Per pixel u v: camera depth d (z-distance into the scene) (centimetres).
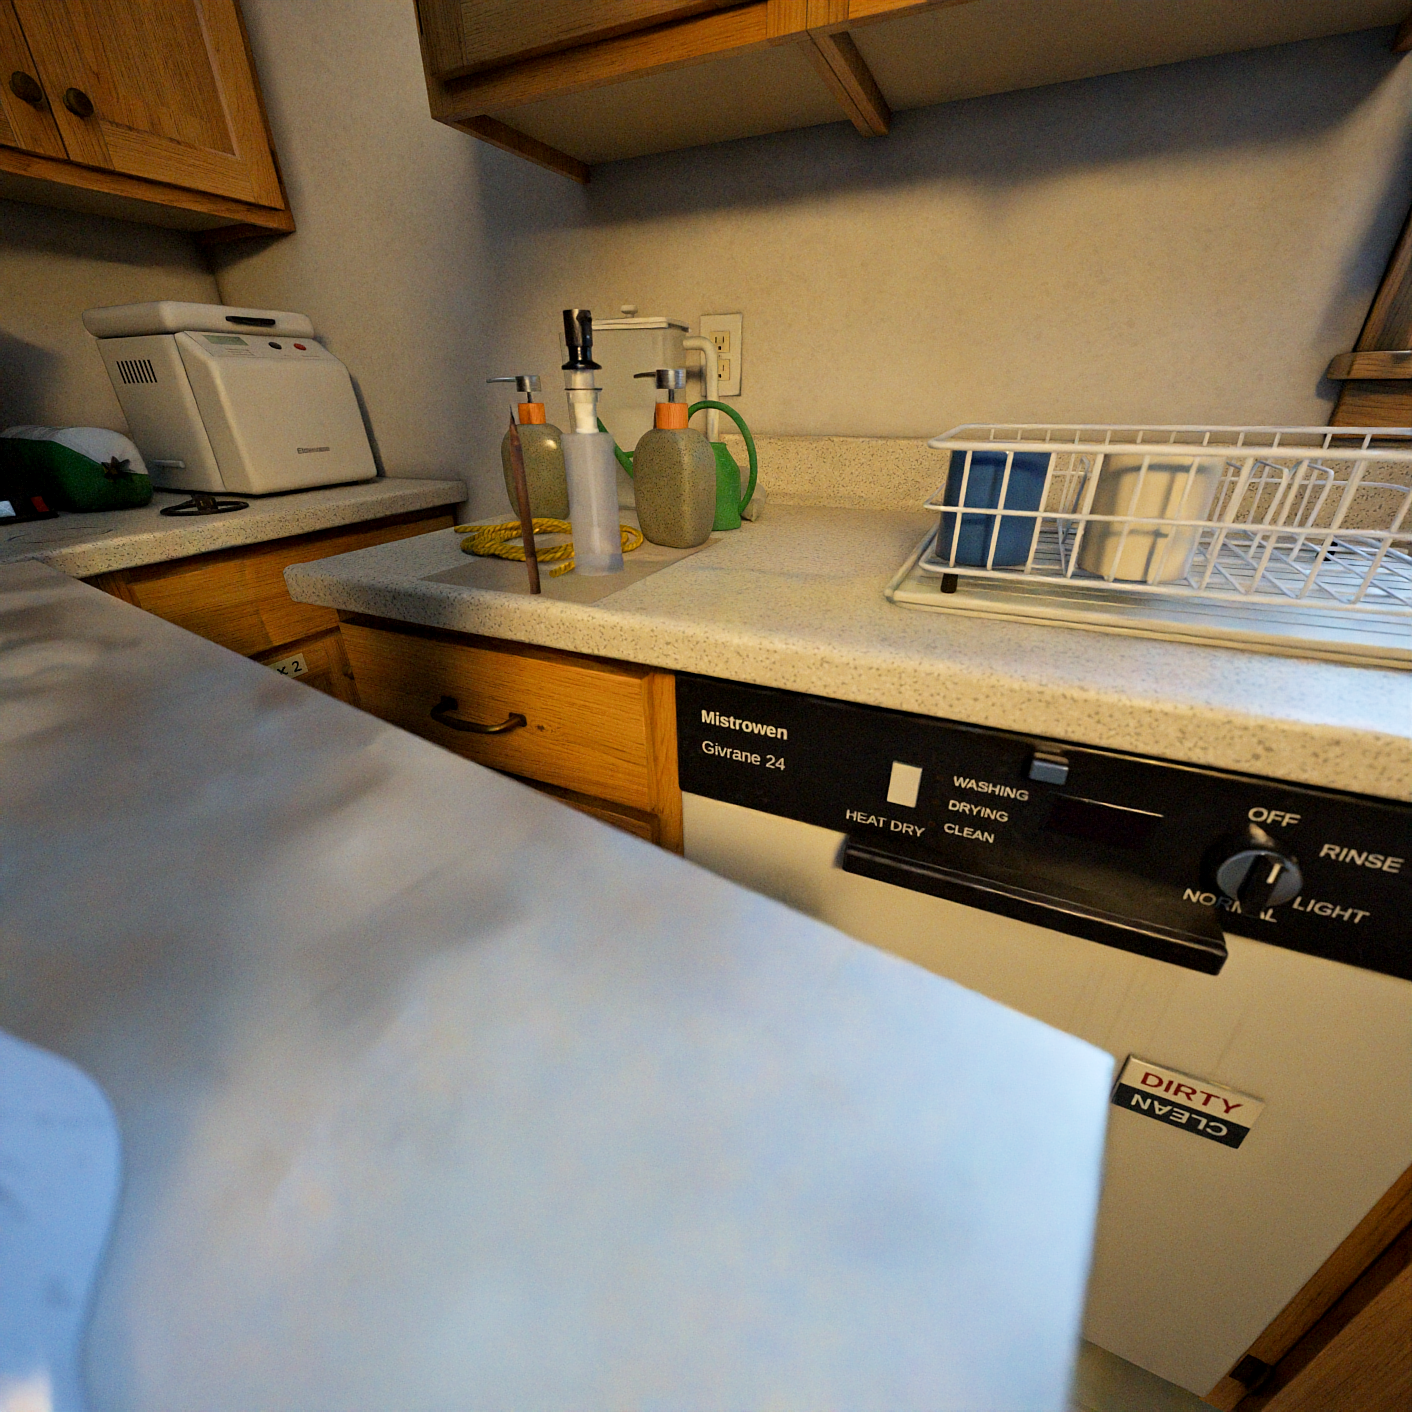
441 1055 15.8
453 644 66.0
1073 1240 12.2
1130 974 49.2
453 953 18.6
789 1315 11.3
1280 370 74.8
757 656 48.0
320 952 18.7
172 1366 10.8
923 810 50.3
